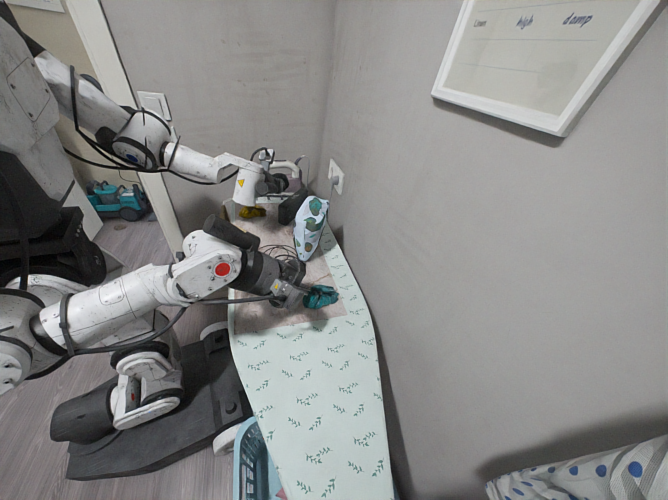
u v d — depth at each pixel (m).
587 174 0.246
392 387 0.679
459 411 0.444
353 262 0.875
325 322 0.596
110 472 0.832
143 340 0.348
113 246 1.869
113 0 0.687
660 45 0.197
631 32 0.201
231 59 0.841
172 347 0.893
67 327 0.286
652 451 0.135
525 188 0.303
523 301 0.318
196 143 0.988
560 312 0.279
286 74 0.913
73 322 0.289
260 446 0.837
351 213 0.853
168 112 0.887
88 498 0.889
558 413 0.290
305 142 1.105
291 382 0.480
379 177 0.645
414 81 0.481
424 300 0.511
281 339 0.546
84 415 0.807
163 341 0.722
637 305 0.221
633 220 0.219
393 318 0.640
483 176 0.357
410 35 0.480
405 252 0.562
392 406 0.689
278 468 0.382
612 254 0.234
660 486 0.127
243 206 0.952
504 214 0.332
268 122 1.008
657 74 0.199
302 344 0.544
